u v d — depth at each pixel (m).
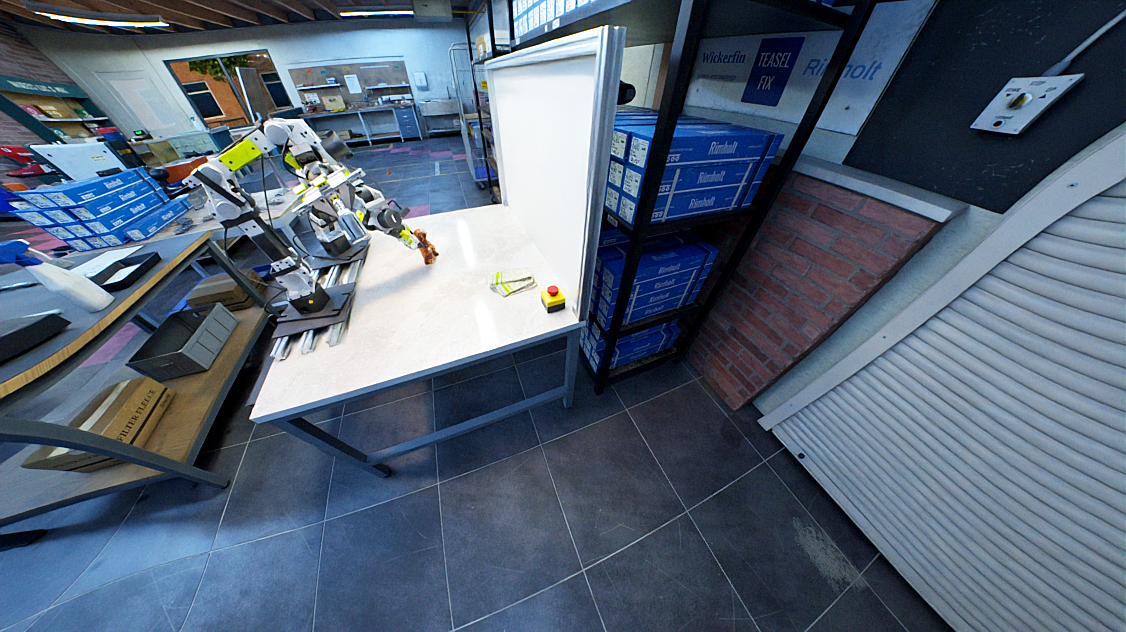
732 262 0.970
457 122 7.335
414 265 1.080
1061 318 0.444
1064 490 0.472
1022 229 0.461
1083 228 0.409
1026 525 0.523
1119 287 0.393
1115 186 0.381
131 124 4.788
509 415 1.120
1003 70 0.460
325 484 1.040
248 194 0.598
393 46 5.981
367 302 0.902
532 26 0.987
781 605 0.763
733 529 0.947
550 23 0.815
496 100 1.200
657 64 1.386
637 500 1.036
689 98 1.252
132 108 4.666
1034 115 0.424
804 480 1.063
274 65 5.344
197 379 1.114
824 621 0.717
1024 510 0.522
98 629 0.643
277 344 0.712
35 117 3.604
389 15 5.528
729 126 0.756
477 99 2.731
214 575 0.757
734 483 1.072
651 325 1.106
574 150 0.626
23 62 3.696
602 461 1.153
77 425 0.754
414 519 0.971
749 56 0.947
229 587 0.740
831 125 0.782
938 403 0.655
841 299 0.785
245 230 0.593
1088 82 0.395
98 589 0.698
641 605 0.792
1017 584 0.546
